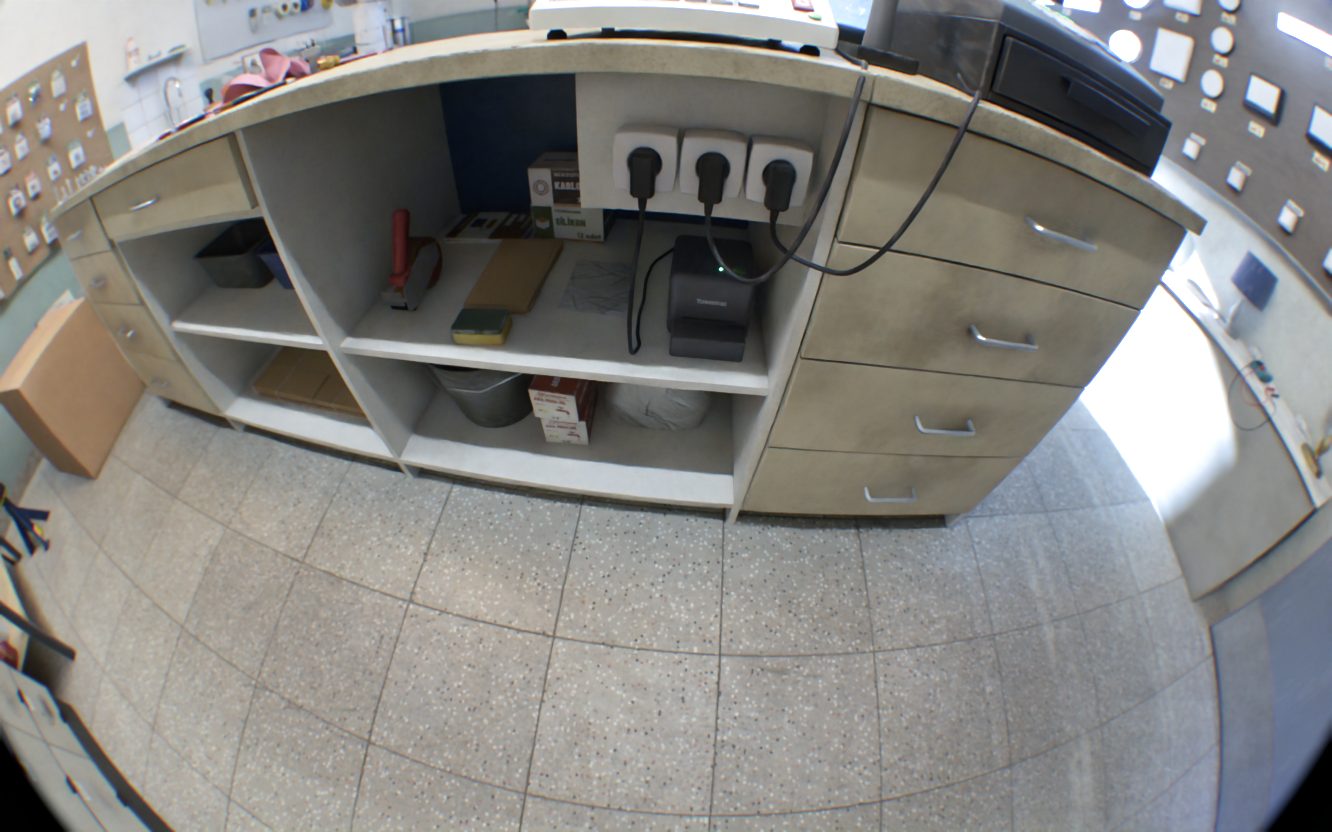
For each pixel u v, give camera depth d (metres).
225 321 0.743
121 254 0.531
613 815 0.514
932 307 0.503
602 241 0.983
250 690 0.524
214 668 0.521
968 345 0.538
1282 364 0.518
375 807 0.436
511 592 0.827
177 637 0.528
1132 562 0.801
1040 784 0.440
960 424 0.655
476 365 0.703
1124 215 0.358
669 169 0.471
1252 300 0.601
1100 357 0.519
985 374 0.572
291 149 0.496
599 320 0.784
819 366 0.592
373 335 0.729
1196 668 0.469
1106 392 1.283
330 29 2.302
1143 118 0.304
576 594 0.838
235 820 0.270
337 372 1.055
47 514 0.505
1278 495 0.397
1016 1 0.324
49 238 0.624
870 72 0.320
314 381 1.024
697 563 0.905
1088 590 0.772
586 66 0.342
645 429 1.045
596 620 0.801
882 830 0.461
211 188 0.429
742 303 0.697
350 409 0.979
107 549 0.583
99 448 0.766
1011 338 0.520
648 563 0.900
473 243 0.979
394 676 0.652
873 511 0.874
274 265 0.768
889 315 0.520
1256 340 0.649
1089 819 0.312
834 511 0.879
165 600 0.580
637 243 0.515
